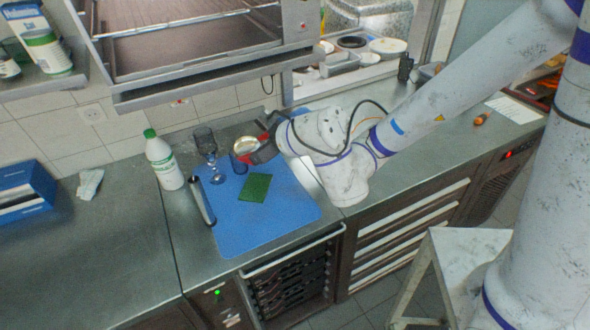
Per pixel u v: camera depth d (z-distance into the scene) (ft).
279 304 4.492
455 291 2.665
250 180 3.813
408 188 3.662
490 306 1.629
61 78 2.662
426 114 1.846
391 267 5.393
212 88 2.711
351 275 4.658
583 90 0.910
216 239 3.221
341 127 2.080
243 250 3.108
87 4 2.574
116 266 3.046
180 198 3.693
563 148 1.026
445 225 5.354
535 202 1.214
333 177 2.171
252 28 3.197
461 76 1.590
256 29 3.169
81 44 3.268
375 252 4.546
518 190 7.394
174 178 3.683
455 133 4.410
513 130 4.405
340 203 2.262
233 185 3.803
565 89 0.979
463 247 2.980
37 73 2.762
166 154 3.448
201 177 3.934
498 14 7.865
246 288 3.553
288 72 4.589
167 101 2.593
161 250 3.162
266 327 4.923
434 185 4.036
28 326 2.650
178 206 3.599
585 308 1.324
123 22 3.136
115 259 3.106
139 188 3.849
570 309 1.332
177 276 2.940
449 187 4.430
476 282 2.566
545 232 1.207
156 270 2.995
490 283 1.646
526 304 1.455
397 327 4.784
